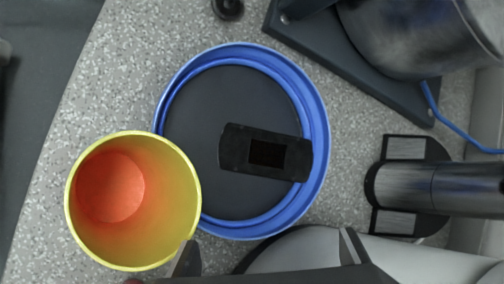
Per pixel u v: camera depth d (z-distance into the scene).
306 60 0.426
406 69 0.412
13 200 1.047
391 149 0.452
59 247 0.307
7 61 0.967
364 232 0.452
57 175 0.310
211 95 0.372
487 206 0.306
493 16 0.292
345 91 0.449
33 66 1.090
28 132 1.078
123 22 0.341
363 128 0.458
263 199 0.391
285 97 0.409
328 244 0.325
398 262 0.253
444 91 0.536
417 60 0.385
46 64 1.108
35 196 0.301
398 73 0.428
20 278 0.290
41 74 1.101
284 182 0.403
